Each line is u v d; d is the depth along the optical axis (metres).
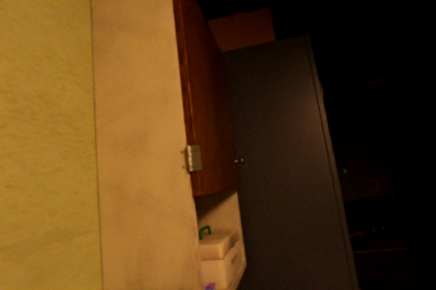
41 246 0.372
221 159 0.676
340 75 2.942
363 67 2.486
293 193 0.945
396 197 2.658
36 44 0.416
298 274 0.905
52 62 0.443
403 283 2.251
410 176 2.654
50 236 0.389
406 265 2.264
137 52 0.528
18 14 0.392
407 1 2.482
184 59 0.505
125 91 0.522
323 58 3.009
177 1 0.527
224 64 1.003
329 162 0.933
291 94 0.994
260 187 0.973
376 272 2.307
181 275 0.448
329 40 3.022
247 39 1.119
